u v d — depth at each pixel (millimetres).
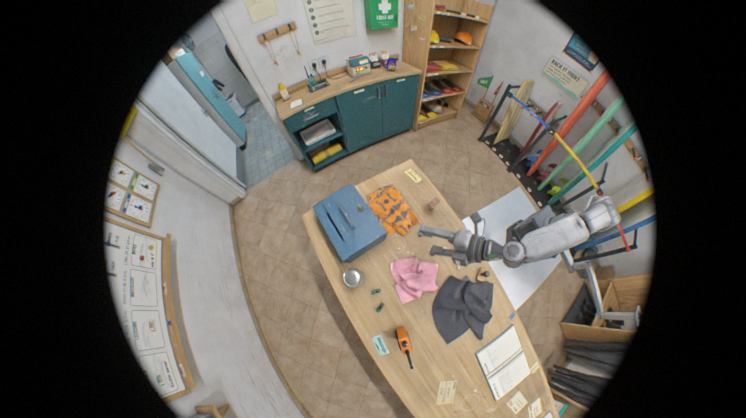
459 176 1808
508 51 1125
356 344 1296
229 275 1311
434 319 547
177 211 888
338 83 1156
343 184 1829
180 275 741
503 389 404
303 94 1135
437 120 2090
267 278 1515
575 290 1243
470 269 601
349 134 1598
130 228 385
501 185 1756
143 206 519
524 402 364
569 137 1147
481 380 445
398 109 1587
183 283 742
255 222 1737
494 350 476
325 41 888
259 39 604
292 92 1177
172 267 690
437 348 512
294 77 1065
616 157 667
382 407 1063
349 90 1134
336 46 975
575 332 917
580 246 1266
